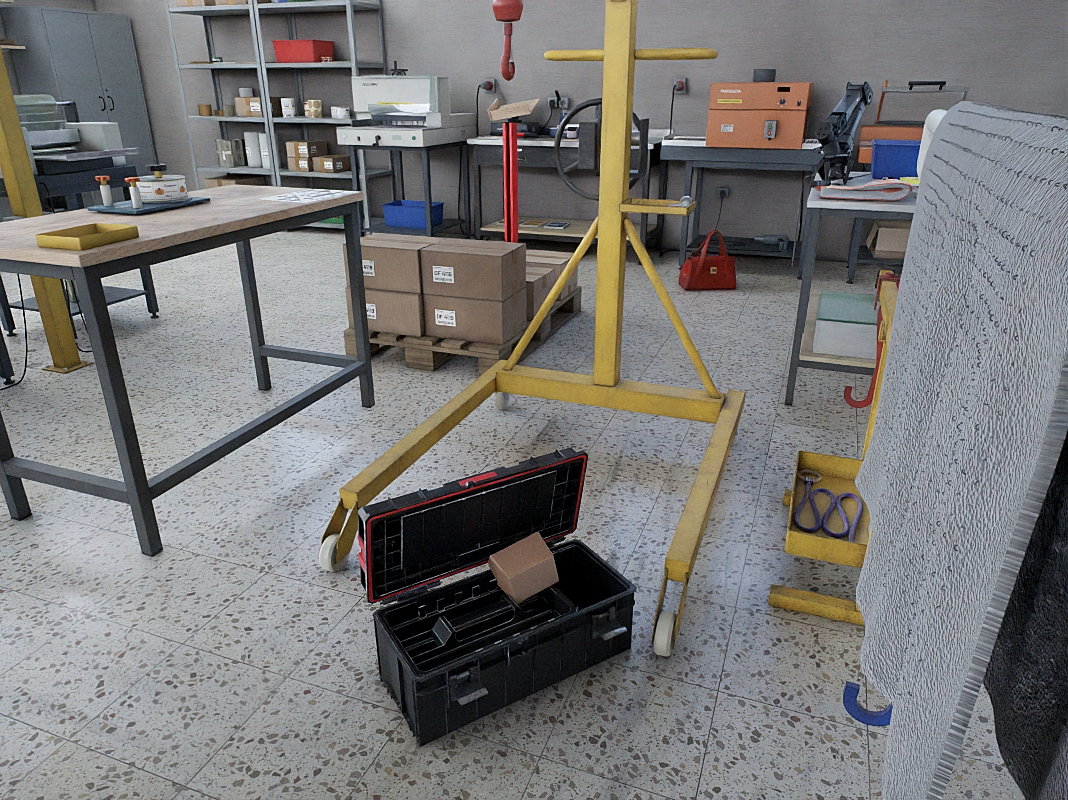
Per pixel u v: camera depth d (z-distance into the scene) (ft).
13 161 10.128
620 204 7.806
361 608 6.164
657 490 7.947
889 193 8.896
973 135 1.407
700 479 6.859
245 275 9.904
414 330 11.231
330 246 19.894
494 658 4.971
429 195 18.231
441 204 19.750
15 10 20.379
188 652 5.690
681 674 5.473
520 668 5.139
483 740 4.925
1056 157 0.878
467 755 4.815
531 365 11.477
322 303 14.729
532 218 20.249
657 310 14.254
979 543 0.883
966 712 0.799
